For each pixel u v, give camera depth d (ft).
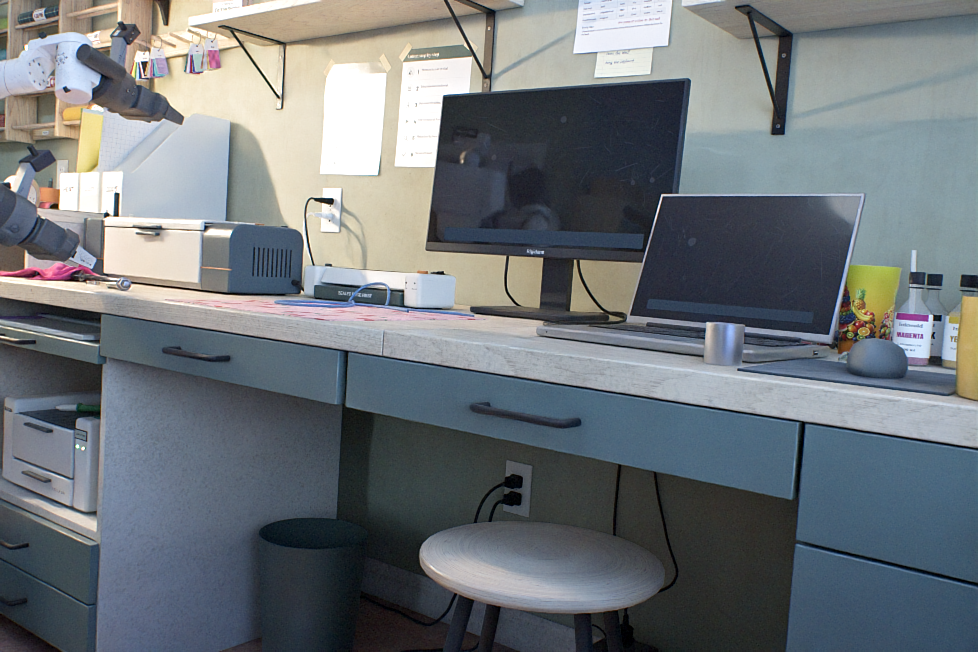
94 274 6.770
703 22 5.749
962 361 2.735
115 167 8.282
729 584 5.677
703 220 4.603
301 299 6.176
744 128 5.590
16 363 6.947
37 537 5.901
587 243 5.507
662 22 5.916
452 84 7.016
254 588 6.486
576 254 5.549
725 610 5.695
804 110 5.365
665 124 5.276
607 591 3.568
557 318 5.406
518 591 3.508
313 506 6.852
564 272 5.891
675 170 5.222
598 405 3.309
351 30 7.606
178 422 5.887
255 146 8.491
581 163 5.573
